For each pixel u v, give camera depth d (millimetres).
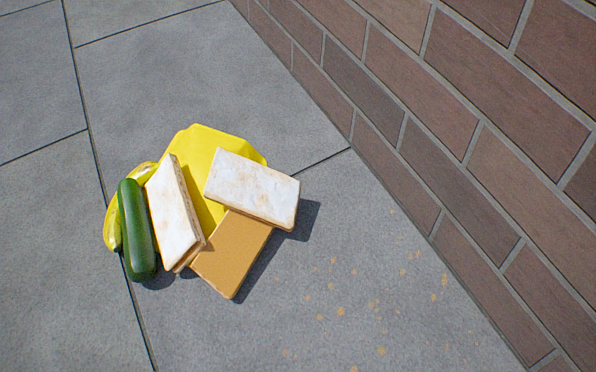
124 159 673
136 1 1026
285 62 856
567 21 310
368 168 693
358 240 598
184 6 1011
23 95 771
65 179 639
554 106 347
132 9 998
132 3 1019
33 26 943
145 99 773
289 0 747
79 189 628
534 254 423
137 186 566
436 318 525
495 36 382
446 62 455
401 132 579
